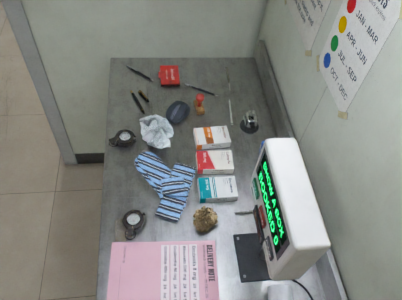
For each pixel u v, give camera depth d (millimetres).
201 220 1030
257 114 1362
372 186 782
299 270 740
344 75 876
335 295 920
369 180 792
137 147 1222
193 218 1084
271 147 770
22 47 1479
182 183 1130
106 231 1036
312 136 1068
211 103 1375
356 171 842
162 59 1501
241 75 1486
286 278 778
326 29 959
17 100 2432
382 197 749
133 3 1382
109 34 1481
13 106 2398
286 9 1233
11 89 2486
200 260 1008
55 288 1745
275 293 917
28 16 1378
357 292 857
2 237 1870
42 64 1560
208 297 951
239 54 1639
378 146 756
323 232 662
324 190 1005
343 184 902
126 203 1094
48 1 1339
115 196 1105
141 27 1471
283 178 725
